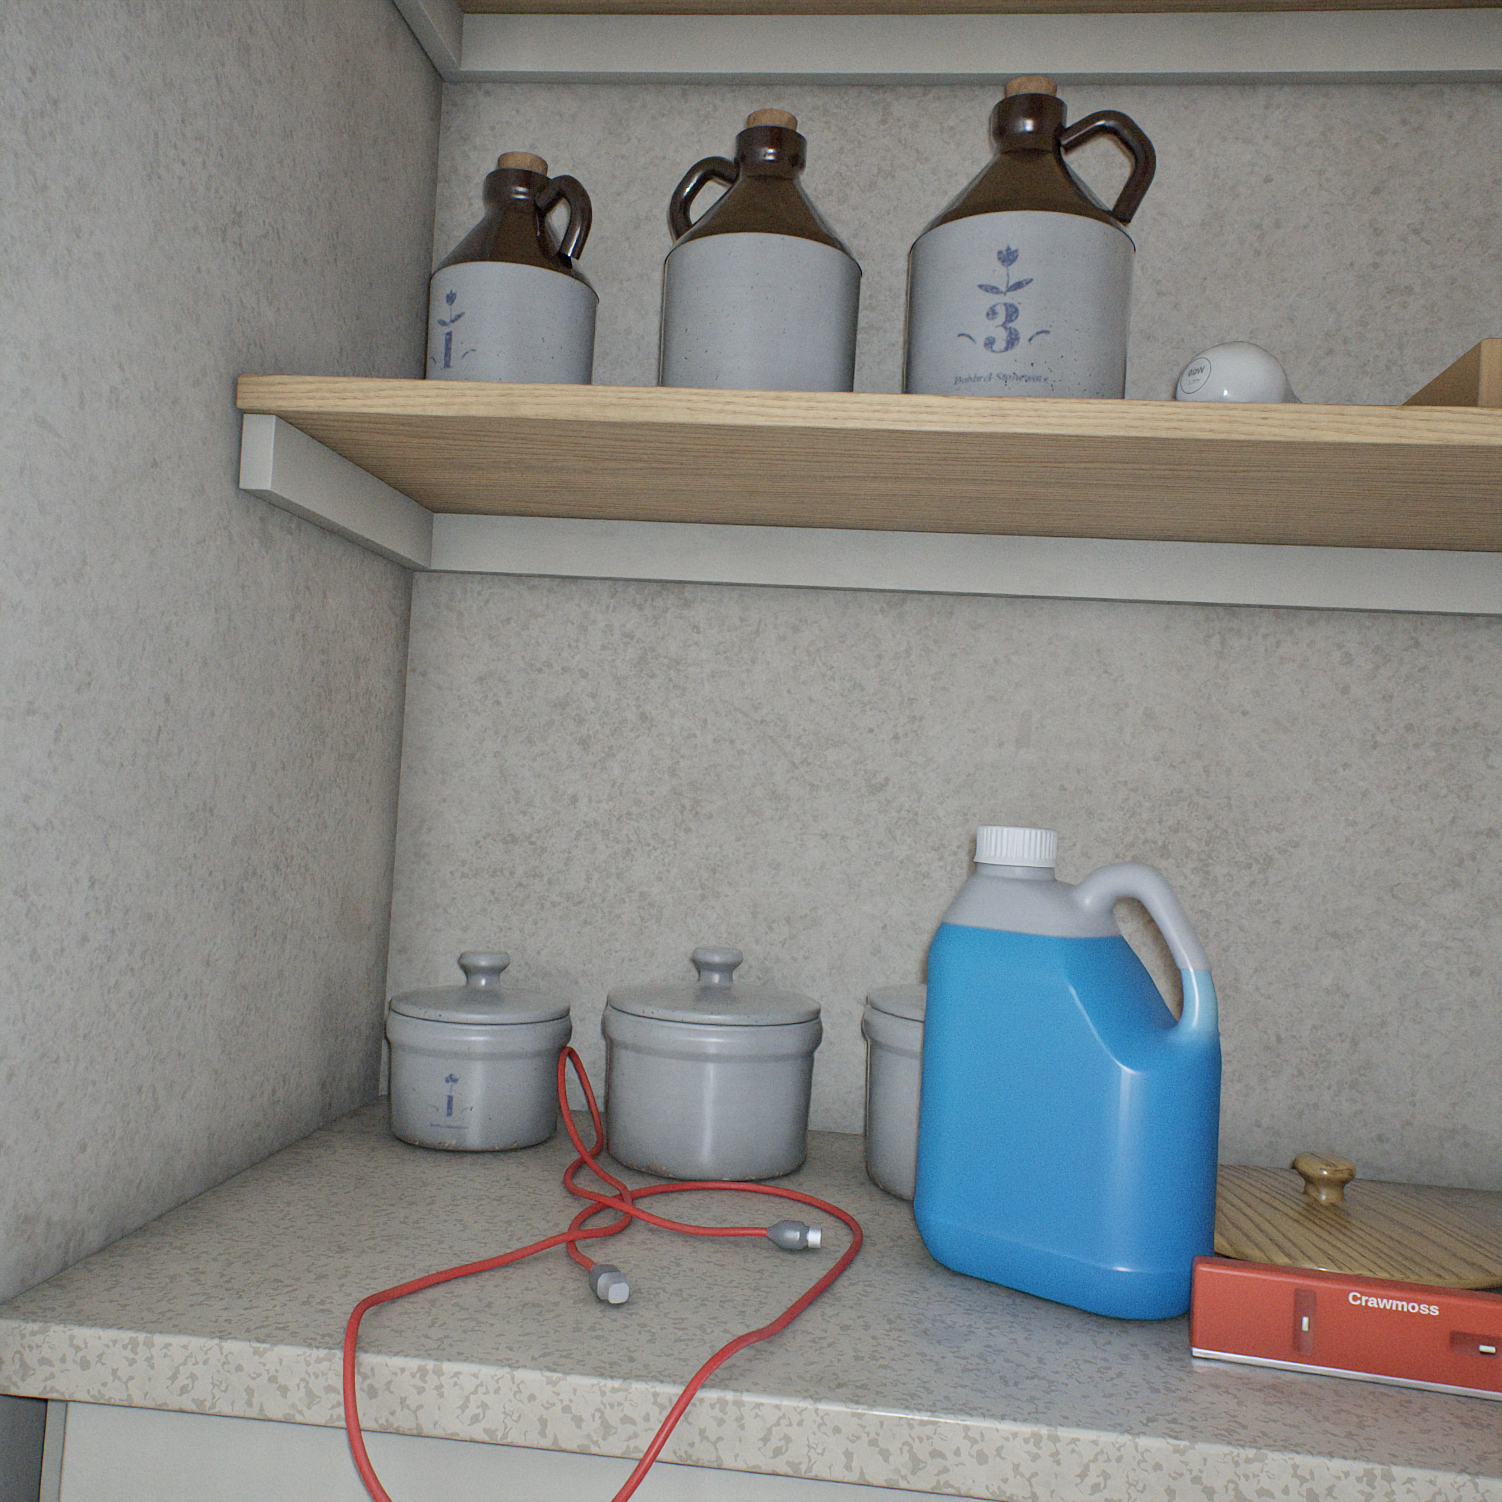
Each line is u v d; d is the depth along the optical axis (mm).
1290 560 969
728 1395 560
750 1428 559
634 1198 814
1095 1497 544
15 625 597
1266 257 996
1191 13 987
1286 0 969
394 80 971
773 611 1026
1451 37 968
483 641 1048
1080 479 815
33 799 616
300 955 896
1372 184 990
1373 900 976
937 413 728
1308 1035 978
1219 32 985
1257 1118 980
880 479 844
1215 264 1000
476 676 1048
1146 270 1005
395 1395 574
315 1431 592
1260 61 981
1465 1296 608
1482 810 970
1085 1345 632
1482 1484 530
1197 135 1004
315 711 897
